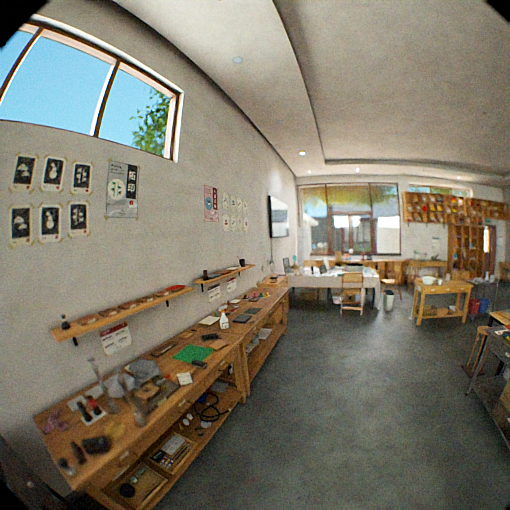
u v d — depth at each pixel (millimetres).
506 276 4136
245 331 1833
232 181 2761
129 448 526
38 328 593
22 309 511
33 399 427
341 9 763
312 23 1022
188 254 1950
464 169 3947
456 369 1623
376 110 2572
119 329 1165
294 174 6935
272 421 1547
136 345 1294
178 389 998
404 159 4574
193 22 855
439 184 5227
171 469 816
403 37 884
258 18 914
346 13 802
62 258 783
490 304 3004
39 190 586
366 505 562
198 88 1778
